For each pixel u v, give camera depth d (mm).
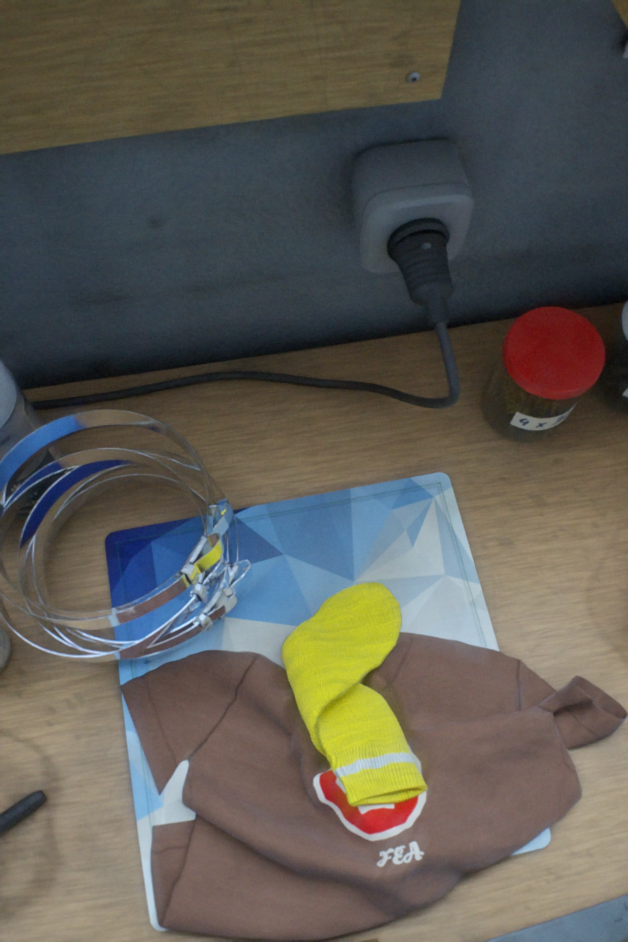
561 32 465
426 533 660
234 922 543
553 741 595
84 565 649
